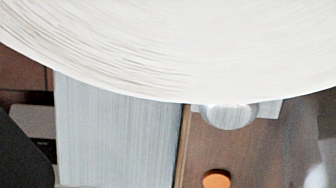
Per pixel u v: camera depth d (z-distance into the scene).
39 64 1.683
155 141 0.574
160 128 0.563
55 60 0.153
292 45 0.148
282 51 0.150
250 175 0.535
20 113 1.680
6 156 0.100
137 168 0.598
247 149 0.514
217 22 0.144
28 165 0.104
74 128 0.563
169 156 0.587
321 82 0.157
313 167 0.528
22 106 1.695
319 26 0.144
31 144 0.106
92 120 0.557
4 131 0.100
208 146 0.512
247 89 0.159
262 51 0.150
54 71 0.520
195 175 0.535
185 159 0.523
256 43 0.148
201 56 0.151
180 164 0.528
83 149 0.581
